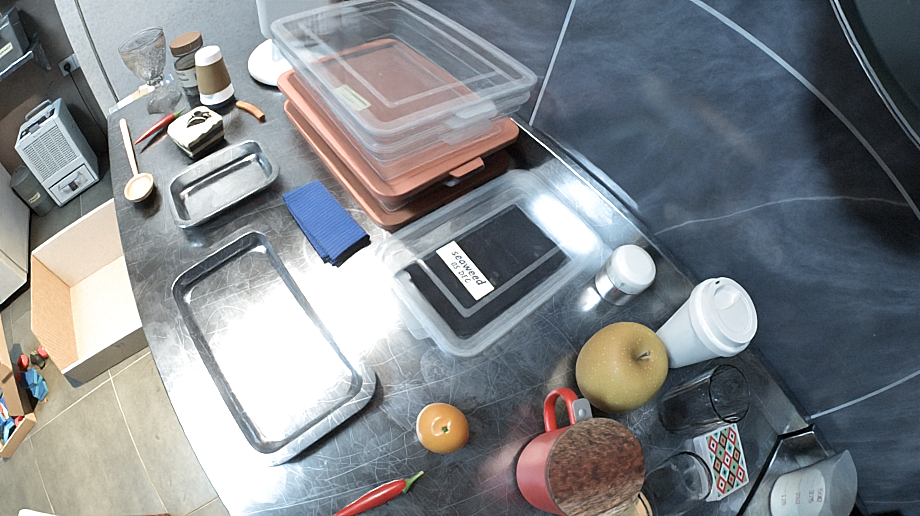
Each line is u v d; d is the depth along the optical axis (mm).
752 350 381
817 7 171
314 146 525
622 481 254
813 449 325
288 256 413
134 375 1035
